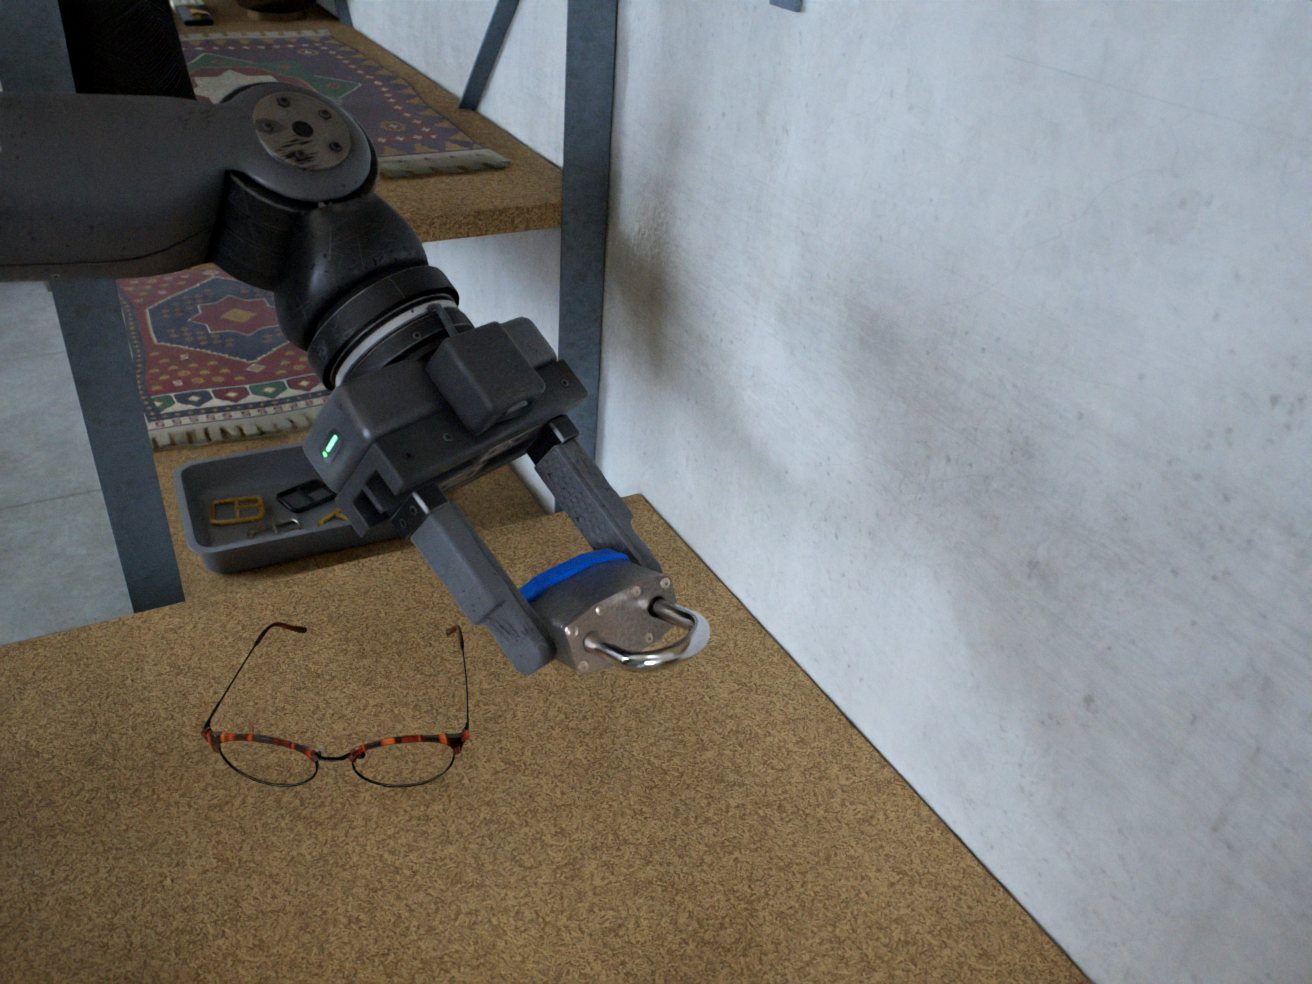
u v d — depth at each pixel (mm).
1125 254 389
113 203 388
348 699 600
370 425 396
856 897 515
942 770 553
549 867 516
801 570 630
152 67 574
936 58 449
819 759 588
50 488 1823
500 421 433
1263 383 353
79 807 523
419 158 774
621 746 586
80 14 547
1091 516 430
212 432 1047
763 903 508
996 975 484
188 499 920
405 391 412
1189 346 374
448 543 408
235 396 1111
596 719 601
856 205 515
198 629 639
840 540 588
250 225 429
